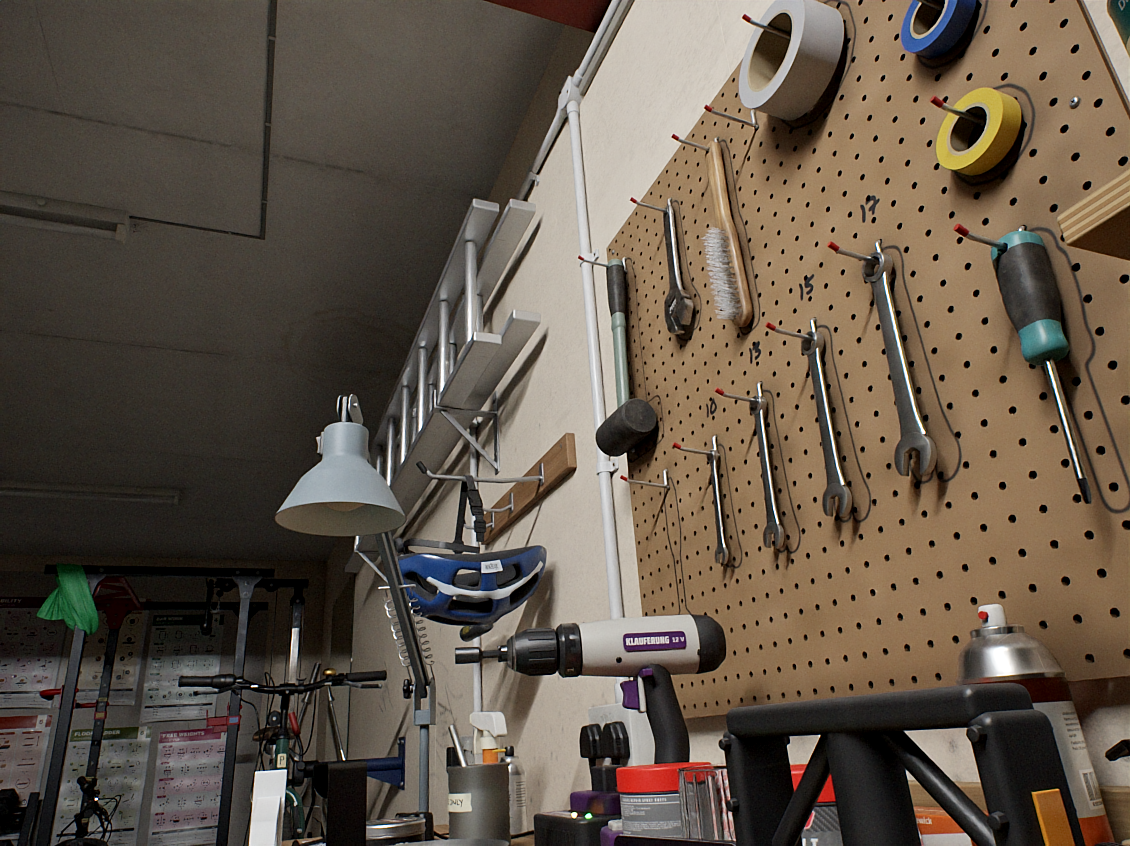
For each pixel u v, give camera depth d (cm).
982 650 49.7
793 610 77.9
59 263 240.8
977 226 61.2
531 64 181.0
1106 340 50.9
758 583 83.7
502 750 123.6
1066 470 52.7
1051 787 16.3
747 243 91.5
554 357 159.0
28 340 282.4
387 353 308.1
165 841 520.6
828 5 81.2
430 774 228.8
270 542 566.3
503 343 167.6
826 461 72.6
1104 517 50.0
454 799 86.6
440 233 238.3
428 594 133.6
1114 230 36.3
